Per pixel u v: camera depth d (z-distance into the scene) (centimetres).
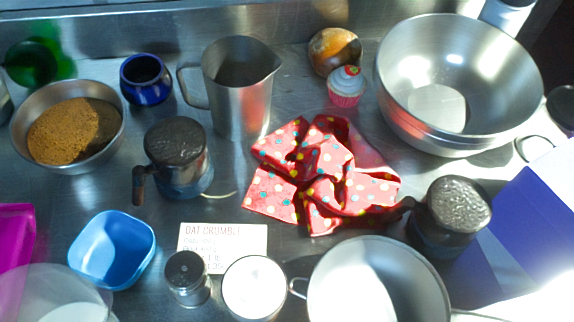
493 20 79.0
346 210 67.9
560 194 56.8
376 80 72.4
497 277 66.9
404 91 82.2
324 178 70.3
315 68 85.0
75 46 82.8
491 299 65.2
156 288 64.0
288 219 70.1
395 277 65.5
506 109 78.2
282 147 75.4
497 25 79.1
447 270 67.2
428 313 62.1
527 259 66.0
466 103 81.6
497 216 67.8
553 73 216.1
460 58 83.8
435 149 72.2
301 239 68.7
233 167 74.8
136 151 75.6
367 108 82.4
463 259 68.2
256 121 73.9
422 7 87.1
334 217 69.2
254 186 72.7
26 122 72.9
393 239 63.3
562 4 242.7
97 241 66.0
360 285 65.2
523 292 65.9
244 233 68.7
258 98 69.0
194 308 61.6
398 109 68.8
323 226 68.9
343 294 64.3
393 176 74.2
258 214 70.6
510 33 80.1
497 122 78.0
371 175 74.7
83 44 82.6
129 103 80.7
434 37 82.4
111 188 71.8
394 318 63.0
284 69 86.4
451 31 81.5
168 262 56.5
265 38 87.8
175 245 67.4
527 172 59.2
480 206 61.3
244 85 80.0
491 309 64.5
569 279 67.3
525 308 64.7
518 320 63.8
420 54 84.0
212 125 79.0
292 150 75.3
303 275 65.9
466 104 81.5
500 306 64.7
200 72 85.2
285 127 79.0
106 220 66.2
